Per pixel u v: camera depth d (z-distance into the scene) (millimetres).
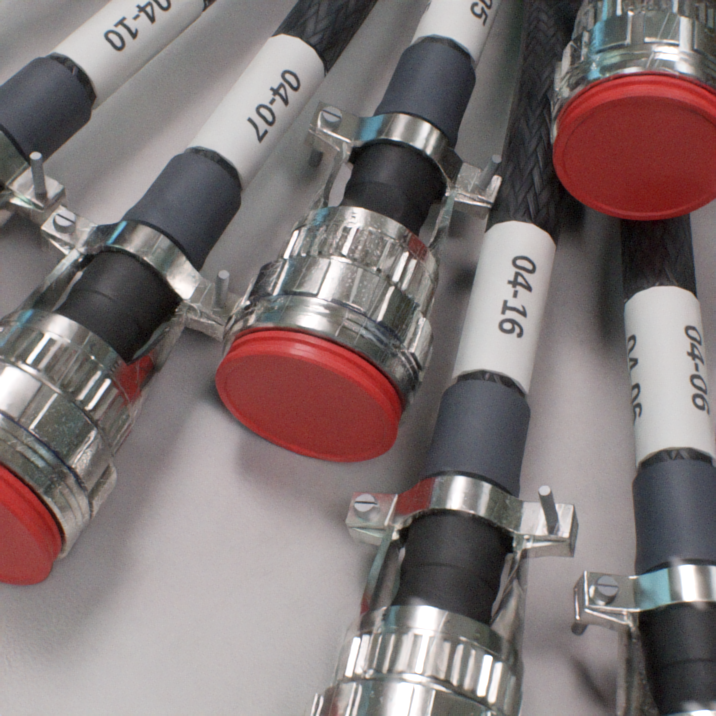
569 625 341
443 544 313
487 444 327
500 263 357
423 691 283
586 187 364
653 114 343
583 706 331
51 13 427
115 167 399
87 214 389
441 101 375
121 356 335
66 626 327
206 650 328
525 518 320
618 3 361
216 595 335
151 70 419
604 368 381
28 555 312
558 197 375
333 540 346
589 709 331
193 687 323
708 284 400
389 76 428
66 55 378
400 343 333
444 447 329
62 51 380
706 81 342
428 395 371
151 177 399
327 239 342
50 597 331
